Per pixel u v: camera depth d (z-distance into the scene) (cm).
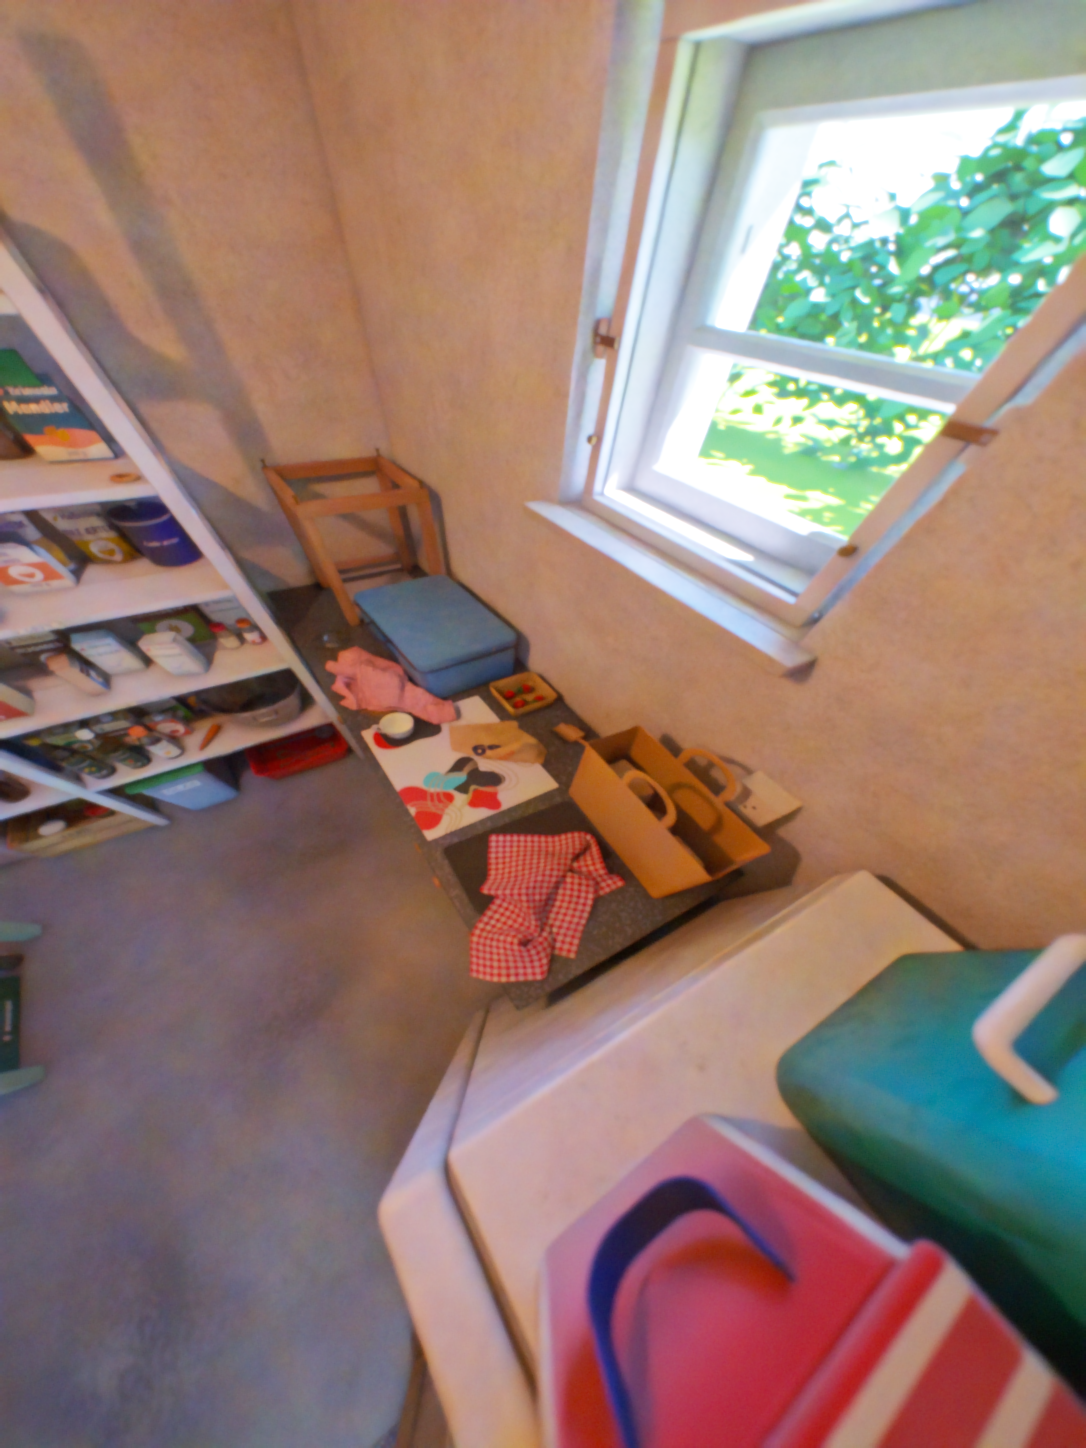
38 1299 94.9
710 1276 22.0
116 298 77.7
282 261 82.7
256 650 131.9
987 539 32.7
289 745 197.8
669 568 59.9
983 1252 22.6
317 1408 88.1
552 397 61.1
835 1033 37.8
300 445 108.8
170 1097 117.6
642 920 76.8
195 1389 88.7
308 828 171.7
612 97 38.1
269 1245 101.7
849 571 44.2
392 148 61.3
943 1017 32.2
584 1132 35.6
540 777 95.6
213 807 175.3
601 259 47.4
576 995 71.0
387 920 150.6
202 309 83.2
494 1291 30.6
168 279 78.5
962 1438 14.8
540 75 41.1
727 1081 38.3
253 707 161.4
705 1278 22.1
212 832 168.3
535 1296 28.8
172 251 76.2
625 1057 39.0
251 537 121.7
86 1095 116.9
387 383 100.7
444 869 80.9
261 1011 131.4
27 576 94.0
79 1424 85.5
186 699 150.2
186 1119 114.9
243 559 125.7
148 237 73.9
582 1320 23.8
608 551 62.2
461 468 93.0
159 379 88.4
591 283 48.9
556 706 110.8
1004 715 37.5
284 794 181.1
